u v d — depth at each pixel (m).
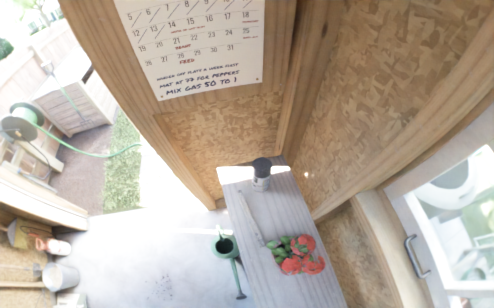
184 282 1.275
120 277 1.252
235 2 0.317
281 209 0.734
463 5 0.113
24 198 0.859
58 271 1.051
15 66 1.204
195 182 1.055
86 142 2.120
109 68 0.376
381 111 0.367
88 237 1.433
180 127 0.761
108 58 0.346
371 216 0.371
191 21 0.335
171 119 0.708
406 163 0.286
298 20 0.439
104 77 0.391
